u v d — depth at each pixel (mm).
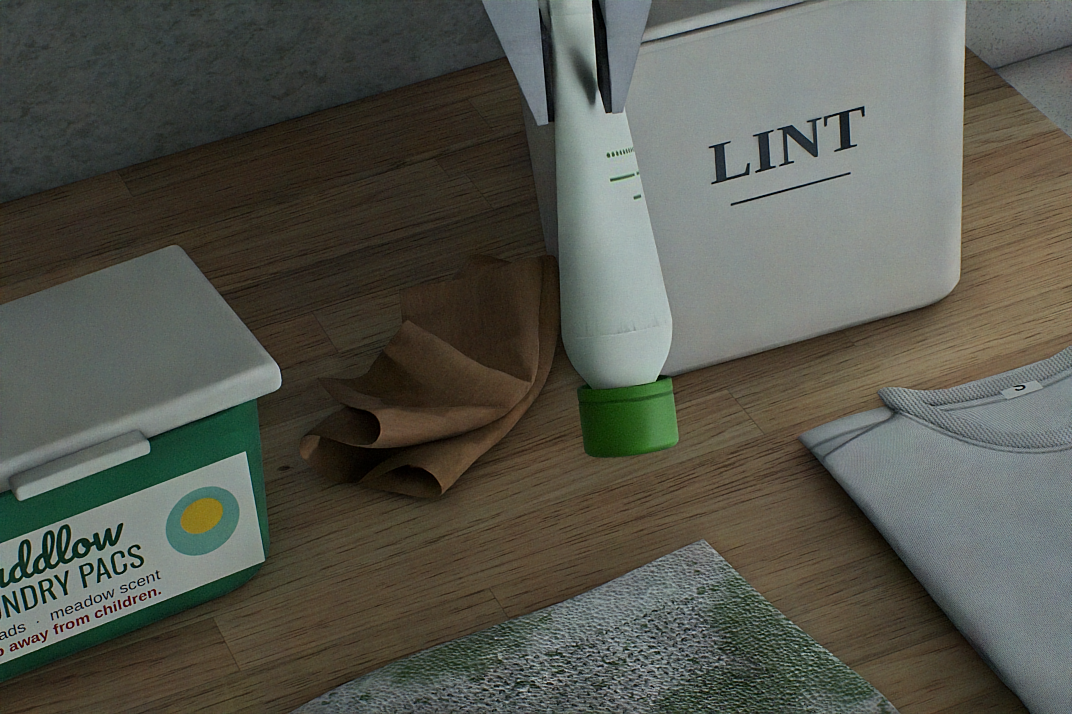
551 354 1515
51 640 1364
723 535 1402
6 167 1700
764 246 1476
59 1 1662
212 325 1369
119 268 1415
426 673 1338
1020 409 1449
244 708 1339
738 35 1405
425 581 1398
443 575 1400
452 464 1444
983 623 1313
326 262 1623
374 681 1337
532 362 1498
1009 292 1536
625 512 1424
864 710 1289
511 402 1478
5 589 1338
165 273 1408
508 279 1516
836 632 1340
